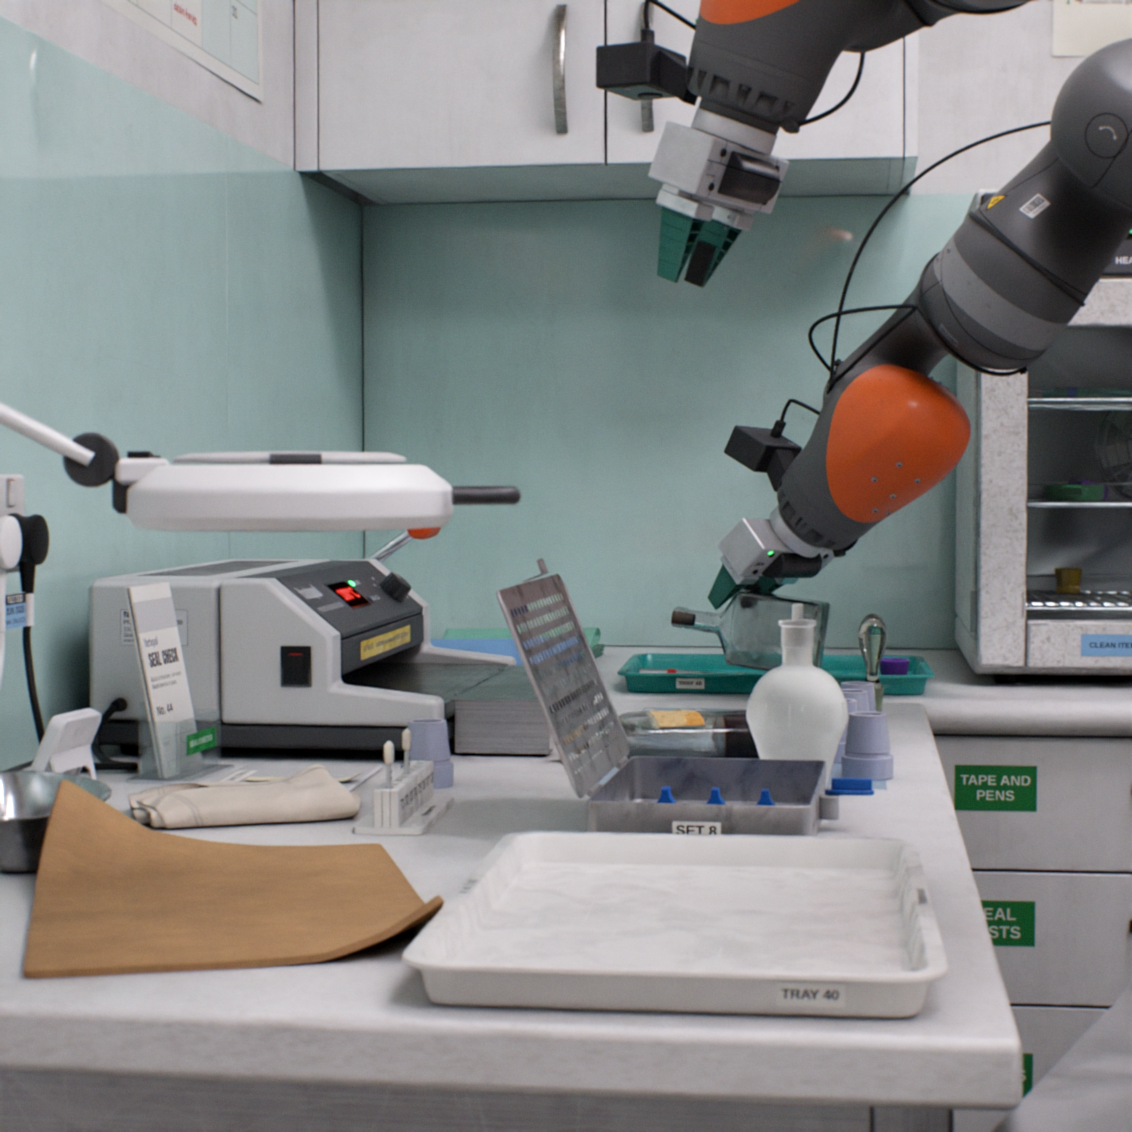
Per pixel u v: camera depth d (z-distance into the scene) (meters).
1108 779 2.121
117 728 1.713
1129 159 1.711
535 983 0.909
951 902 1.136
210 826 1.384
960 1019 0.893
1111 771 2.120
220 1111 0.943
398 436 2.814
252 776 1.584
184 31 2.074
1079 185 1.855
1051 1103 0.907
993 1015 0.899
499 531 2.801
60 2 1.749
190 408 2.087
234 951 1.007
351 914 1.091
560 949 1.012
